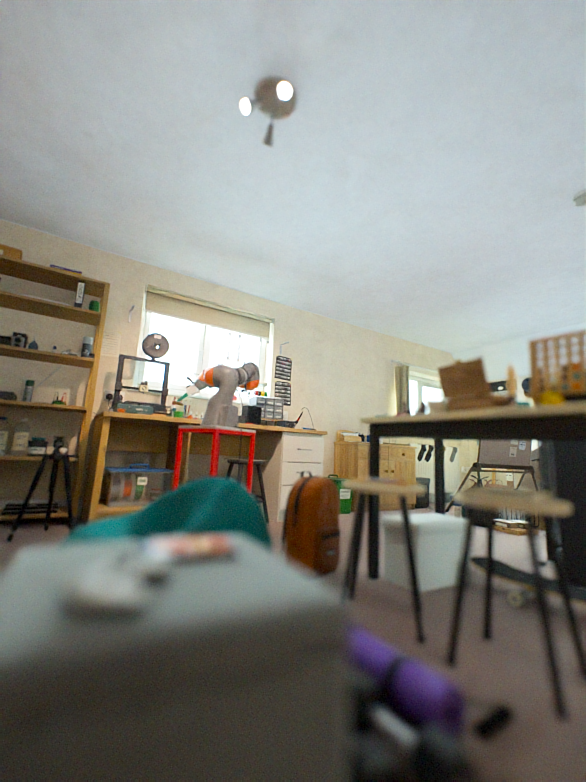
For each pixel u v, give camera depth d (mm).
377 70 1575
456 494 1147
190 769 418
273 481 3151
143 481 2591
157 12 1418
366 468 3858
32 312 2781
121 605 440
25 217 2744
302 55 1532
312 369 4142
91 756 378
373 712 763
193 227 2736
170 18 1434
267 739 460
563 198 2267
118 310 3130
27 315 2790
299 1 1358
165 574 559
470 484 5424
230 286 3683
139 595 450
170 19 1437
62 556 668
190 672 428
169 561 571
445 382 1547
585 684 1016
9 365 2698
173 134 1943
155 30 1477
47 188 2417
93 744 380
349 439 4091
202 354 3662
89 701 383
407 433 1684
